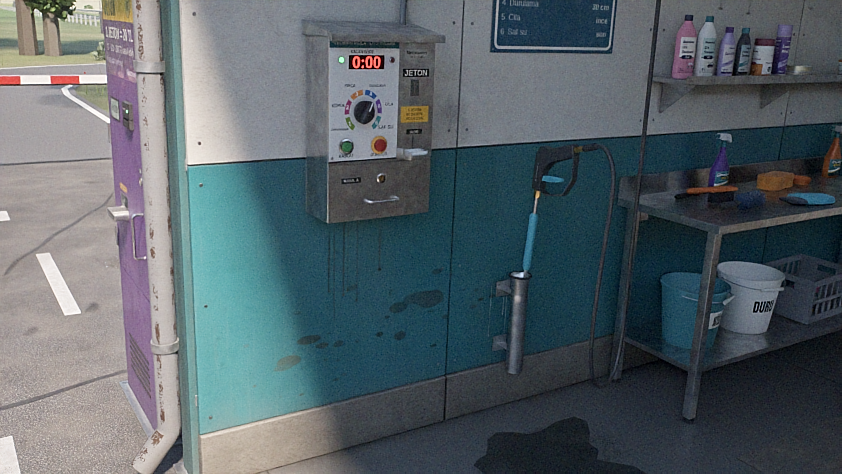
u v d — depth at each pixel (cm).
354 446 298.2
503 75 292.9
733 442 311.6
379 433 302.6
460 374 317.6
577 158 273.0
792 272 408.1
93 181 725.9
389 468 284.6
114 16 278.5
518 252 319.1
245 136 245.7
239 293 258.0
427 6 268.5
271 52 243.4
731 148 375.2
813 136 408.6
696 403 323.7
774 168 394.8
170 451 290.1
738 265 373.8
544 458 294.9
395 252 286.9
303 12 245.7
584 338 353.3
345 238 274.2
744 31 341.6
